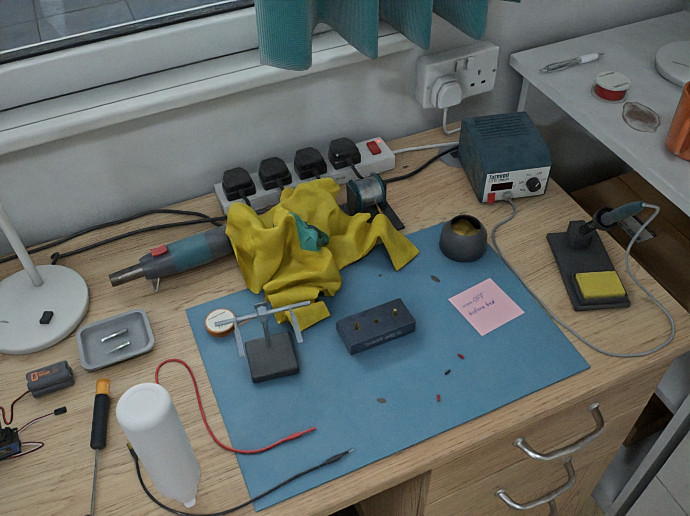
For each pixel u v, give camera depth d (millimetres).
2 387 836
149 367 853
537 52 1154
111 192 1029
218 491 735
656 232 1204
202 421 797
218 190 1050
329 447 766
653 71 1104
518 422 787
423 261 969
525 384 819
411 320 863
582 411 919
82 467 758
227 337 881
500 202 1059
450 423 784
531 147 1021
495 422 787
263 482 738
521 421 788
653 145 961
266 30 821
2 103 912
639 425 1397
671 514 1149
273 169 1037
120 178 1019
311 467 749
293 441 773
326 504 722
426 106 1136
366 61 1062
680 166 926
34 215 999
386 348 862
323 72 1042
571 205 1051
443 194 1076
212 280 957
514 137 1039
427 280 943
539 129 1282
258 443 772
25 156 927
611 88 1022
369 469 749
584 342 862
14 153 917
